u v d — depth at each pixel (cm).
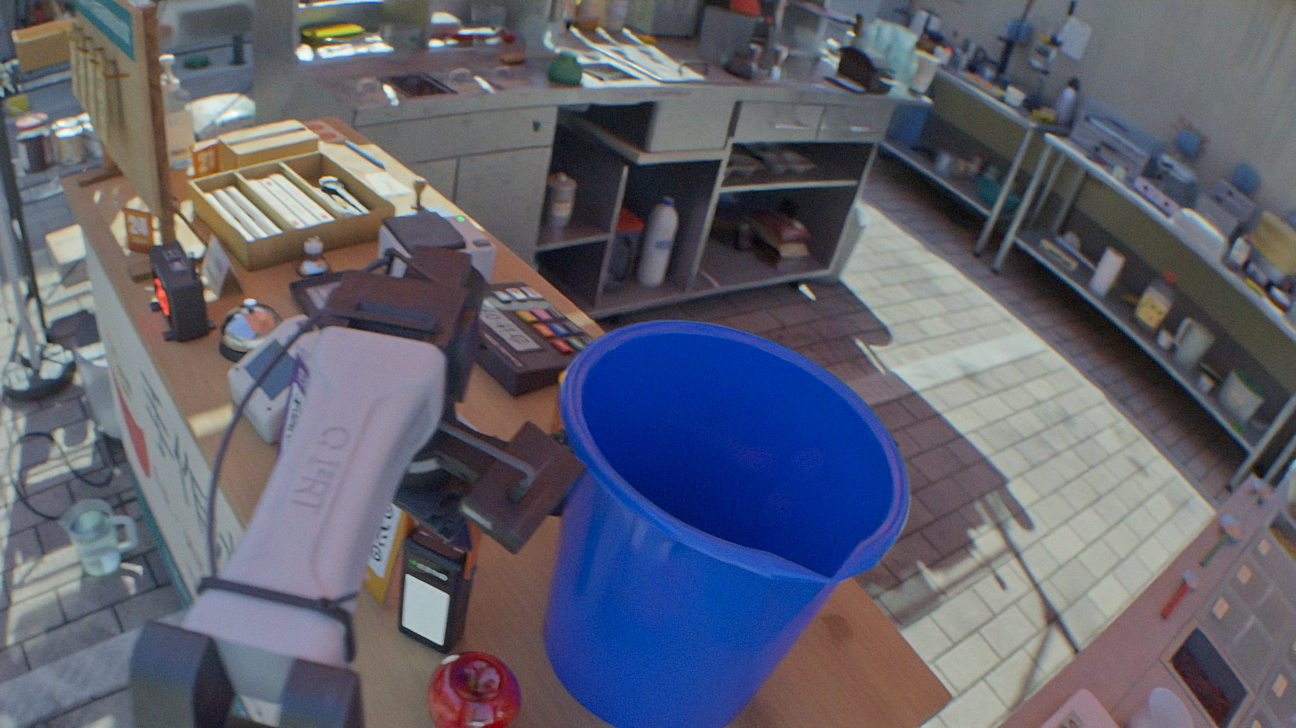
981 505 236.0
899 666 82.9
